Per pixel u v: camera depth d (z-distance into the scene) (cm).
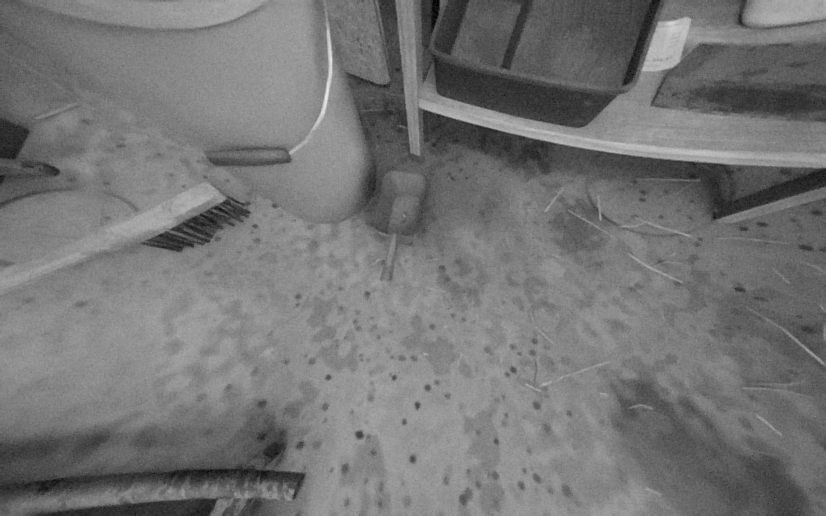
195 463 38.6
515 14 47.7
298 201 40.5
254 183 36.4
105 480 32.1
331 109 30.8
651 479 39.3
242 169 32.7
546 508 37.6
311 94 27.6
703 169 55.5
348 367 42.0
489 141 58.0
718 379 43.5
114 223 41.6
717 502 39.2
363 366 42.1
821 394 43.7
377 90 61.6
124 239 41.0
